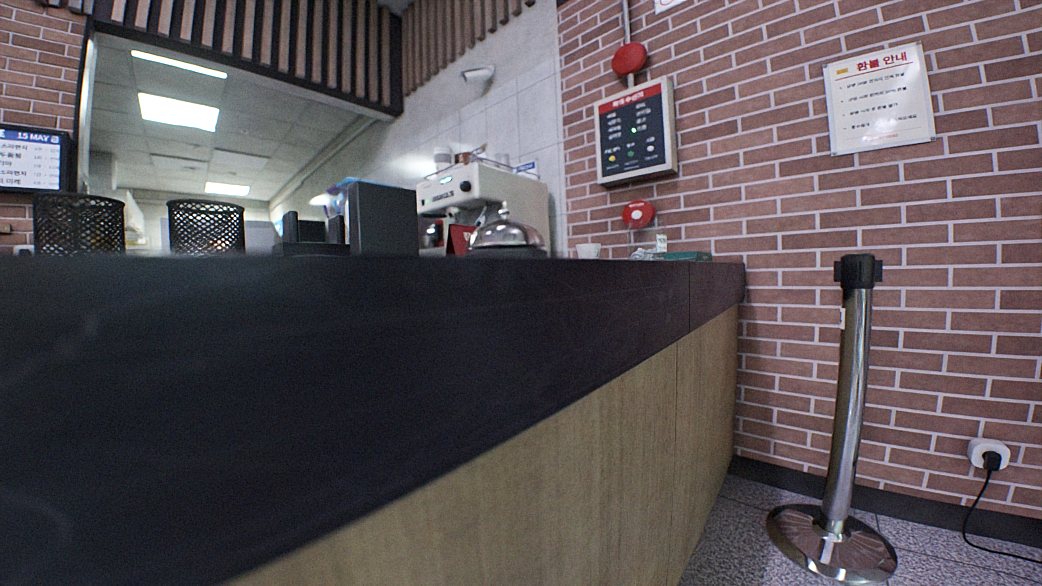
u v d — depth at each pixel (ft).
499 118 5.816
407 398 0.504
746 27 3.223
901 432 2.625
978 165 2.194
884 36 2.485
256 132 10.439
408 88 7.767
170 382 0.301
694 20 3.560
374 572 0.516
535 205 4.667
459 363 0.581
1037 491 1.920
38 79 3.579
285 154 12.576
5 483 0.203
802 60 2.941
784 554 2.413
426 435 0.529
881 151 2.632
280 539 0.366
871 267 2.258
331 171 11.807
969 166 2.236
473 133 6.317
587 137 4.657
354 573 0.491
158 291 0.296
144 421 0.284
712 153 3.597
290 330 0.386
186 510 0.302
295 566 0.427
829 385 3.009
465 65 6.360
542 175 5.254
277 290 0.376
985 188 2.180
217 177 14.733
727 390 3.114
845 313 2.387
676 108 3.811
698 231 3.767
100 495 0.252
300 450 0.390
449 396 0.564
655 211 4.070
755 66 3.221
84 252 0.255
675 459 1.826
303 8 6.104
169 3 4.533
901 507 2.587
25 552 0.204
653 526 1.591
